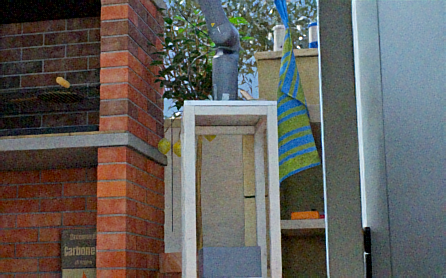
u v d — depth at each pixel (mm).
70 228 3624
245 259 2622
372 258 1508
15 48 3842
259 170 2959
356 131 995
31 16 3767
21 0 3557
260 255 2628
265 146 3058
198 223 3378
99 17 3781
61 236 3471
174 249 3627
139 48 3390
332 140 998
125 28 3243
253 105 2661
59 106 3646
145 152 3339
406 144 1532
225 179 3638
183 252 2881
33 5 3622
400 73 1558
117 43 3238
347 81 1008
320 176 3494
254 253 2628
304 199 3490
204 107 2647
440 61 1547
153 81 3584
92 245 3425
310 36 3605
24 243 3658
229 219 3602
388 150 1536
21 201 3694
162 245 3588
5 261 3657
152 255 3422
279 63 3620
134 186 3217
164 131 3735
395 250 1501
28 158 3402
